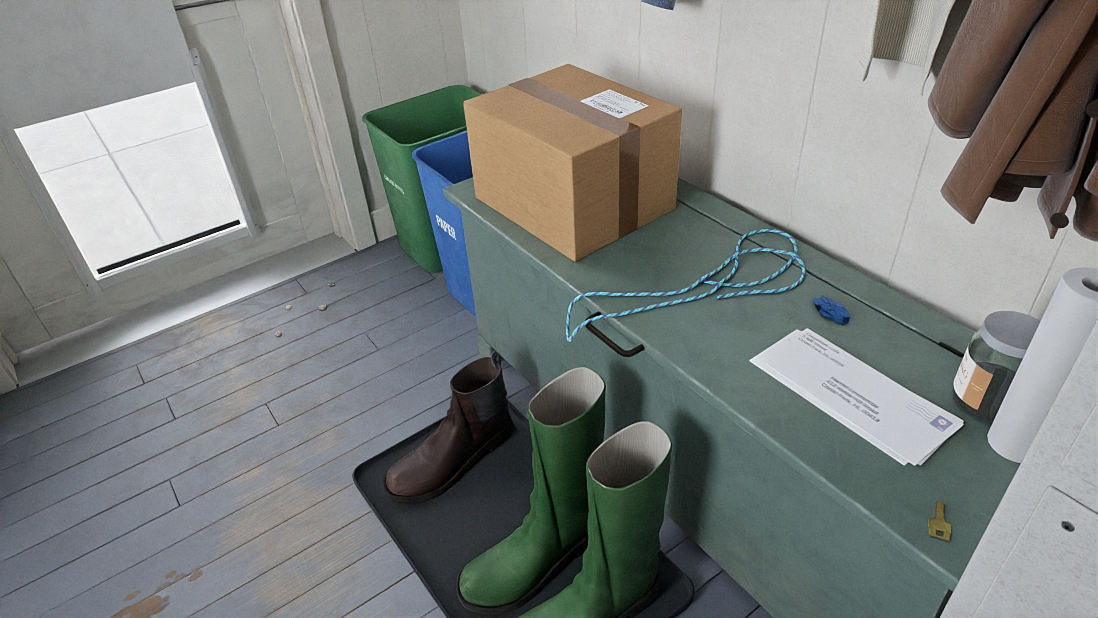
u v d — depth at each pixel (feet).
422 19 6.347
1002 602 1.818
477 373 4.908
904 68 3.421
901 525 2.760
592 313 4.088
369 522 4.644
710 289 3.918
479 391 4.653
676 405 3.760
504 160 4.300
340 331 6.116
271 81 6.203
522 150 4.102
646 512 3.503
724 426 3.487
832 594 3.330
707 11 4.233
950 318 3.752
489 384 4.676
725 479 3.666
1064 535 1.604
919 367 3.390
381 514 4.668
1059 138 2.517
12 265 5.747
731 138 4.477
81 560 4.548
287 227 6.930
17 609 4.318
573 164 3.799
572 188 3.882
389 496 4.692
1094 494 1.525
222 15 5.749
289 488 4.885
